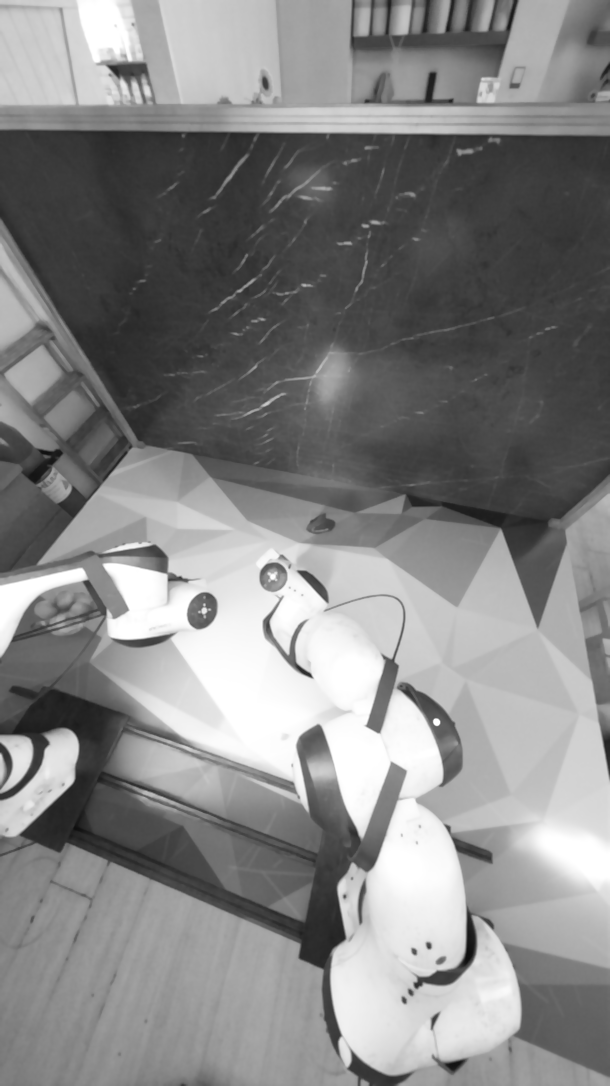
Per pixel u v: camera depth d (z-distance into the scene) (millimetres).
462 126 533
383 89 3576
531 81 3220
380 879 332
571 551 2025
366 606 1086
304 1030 1076
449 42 3153
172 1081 1029
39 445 1859
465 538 1221
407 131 552
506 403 920
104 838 784
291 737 889
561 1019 627
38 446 1855
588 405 866
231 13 2650
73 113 643
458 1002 390
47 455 1739
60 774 799
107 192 759
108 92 4166
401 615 1067
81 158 720
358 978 398
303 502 1333
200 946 1180
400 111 537
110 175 732
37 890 1268
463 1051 379
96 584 507
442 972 326
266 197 692
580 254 638
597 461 993
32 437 1813
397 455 1183
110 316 1025
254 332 944
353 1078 1024
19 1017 1103
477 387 905
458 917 325
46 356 1798
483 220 635
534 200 597
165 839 782
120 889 1264
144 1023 1091
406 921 316
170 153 675
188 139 651
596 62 3183
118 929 1207
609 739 1485
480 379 885
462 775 835
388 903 326
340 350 921
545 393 870
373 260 732
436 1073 1026
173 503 1345
